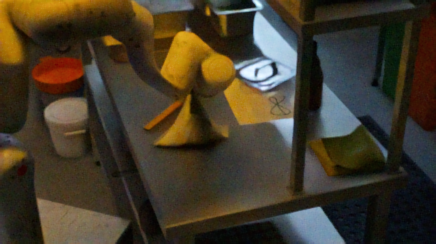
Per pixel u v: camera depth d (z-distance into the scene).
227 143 1.843
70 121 3.253
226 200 1.647
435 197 3.085
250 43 2.328
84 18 1.268
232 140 1.854
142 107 1.994
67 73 3.627
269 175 1.727
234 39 2.353
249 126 1.910
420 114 3.544
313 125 1.913
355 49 4.293
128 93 2.059
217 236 2.045
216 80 1.530
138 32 1.415
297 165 1.623
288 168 1.751
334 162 1.734
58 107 3.352
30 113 3.693
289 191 1.669
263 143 1.842
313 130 1.893
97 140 3.120
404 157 3.336
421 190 3.129
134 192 2.291
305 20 1.434
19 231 1.445
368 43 4.360
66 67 3.634
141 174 1.763
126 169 2.396
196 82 1.599
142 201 2.253
